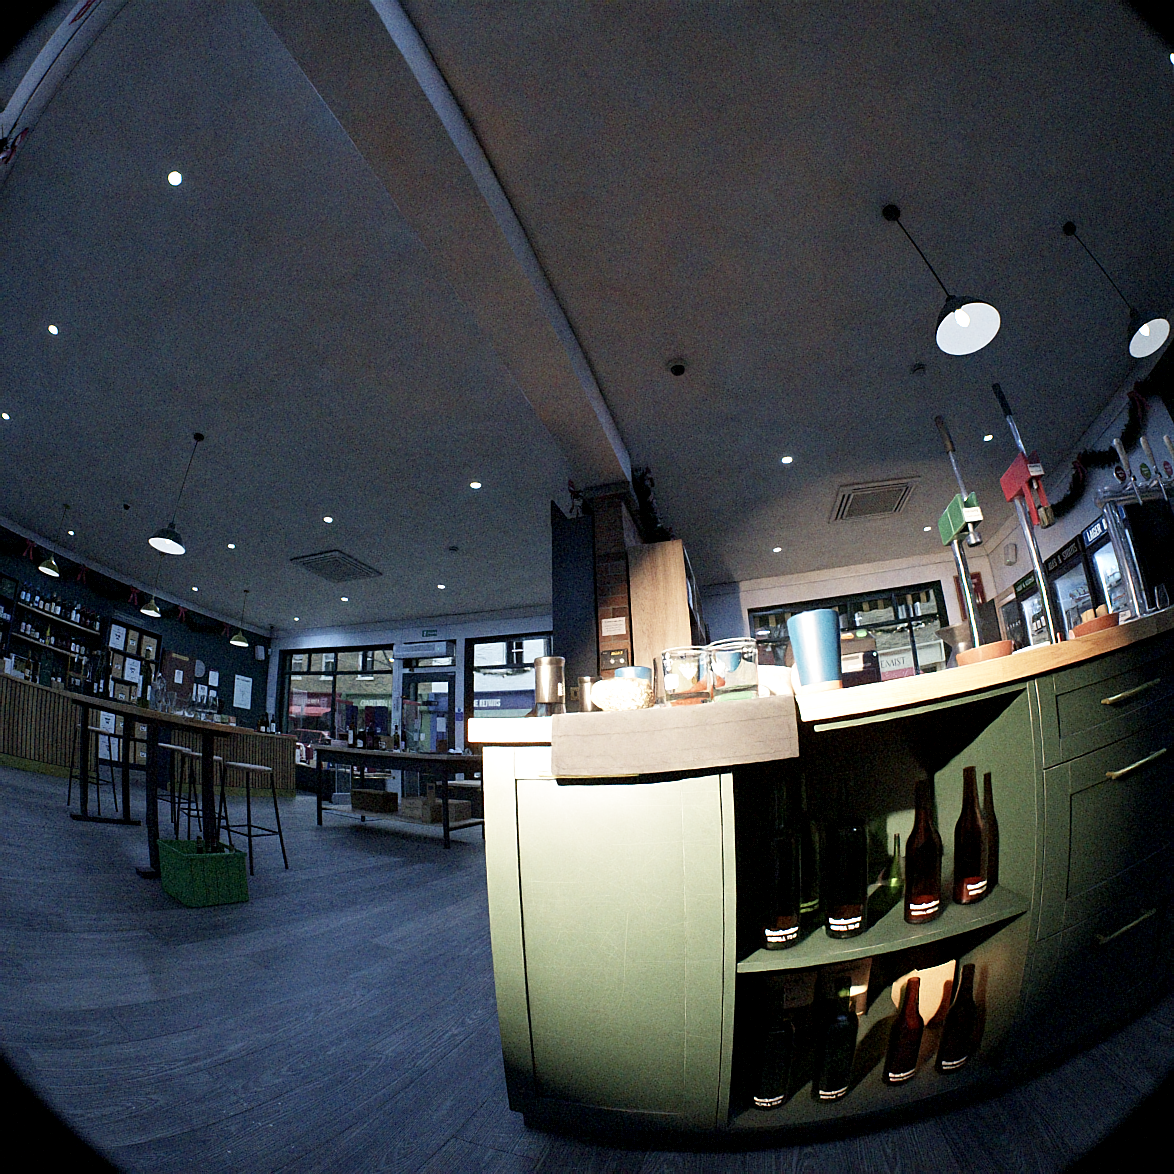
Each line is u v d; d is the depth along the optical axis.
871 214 1.753
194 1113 0.291
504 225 1.713
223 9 0.606
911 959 0.765
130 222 1.316
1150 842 0.406
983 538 5.527
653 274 2.230
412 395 2.999
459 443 3.541
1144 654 0.531
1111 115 0.671
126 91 0.698
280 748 6.175
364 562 5.585
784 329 2.552
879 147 1.406
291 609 7.364
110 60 0.500
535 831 0.782
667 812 0.739
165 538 2.608
